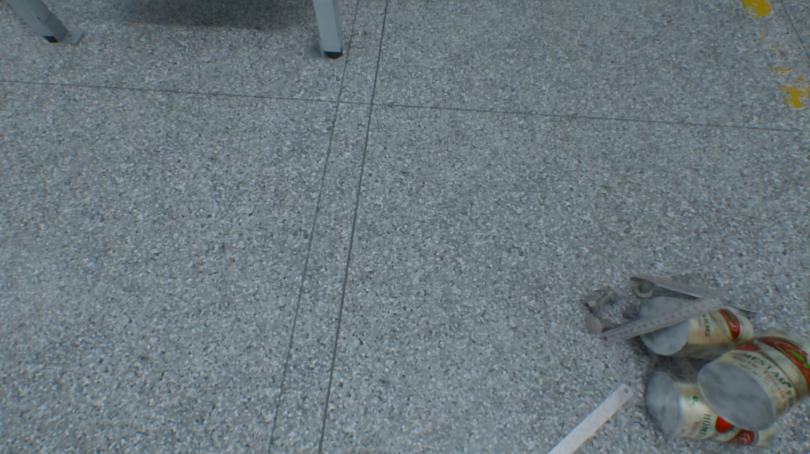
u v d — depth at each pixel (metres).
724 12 0.960
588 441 0.573
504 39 0.930
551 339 0.635
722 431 0.516
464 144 0.802
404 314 0.655
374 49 0.922
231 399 0.604
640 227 0.717
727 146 0.791
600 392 0.600
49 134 0.828
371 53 0.916
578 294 0.666
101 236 0.725
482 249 0.703
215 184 0.769
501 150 0.794
